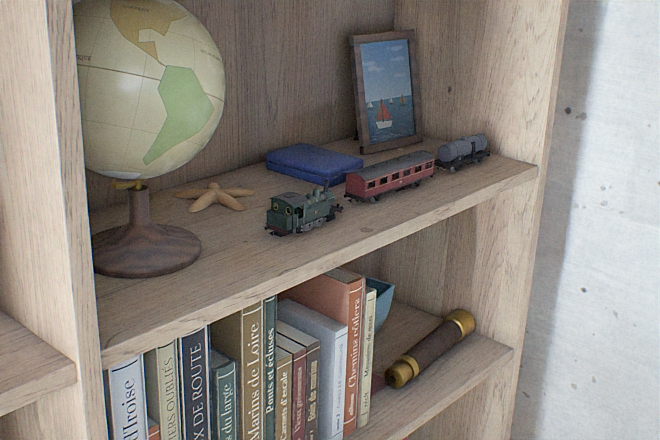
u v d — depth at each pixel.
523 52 1.194
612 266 1.381
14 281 0.717
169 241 0.868
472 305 1.379
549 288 1.476
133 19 0.736
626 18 1.254
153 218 0.976
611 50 1.286
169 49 0.739
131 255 0.838
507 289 1.322
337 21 1.235
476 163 1.213
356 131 1.306
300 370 0.986
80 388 0.681
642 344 1.376
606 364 1.433
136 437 0.807
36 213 0.653
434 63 1.305
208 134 0.805
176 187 1.080
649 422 1.403
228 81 1.104
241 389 0.903
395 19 1.335
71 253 0.637
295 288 1.088
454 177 1.157
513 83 1.218
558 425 1.538
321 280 1.049
